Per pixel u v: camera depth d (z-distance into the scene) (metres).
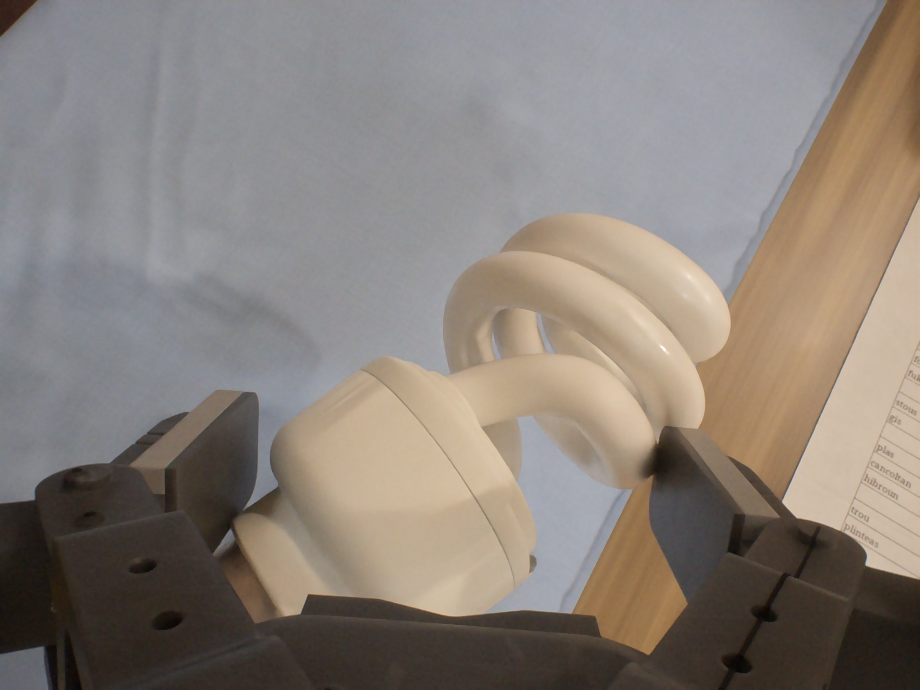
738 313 0.254
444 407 0.115
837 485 0.241
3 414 0.219
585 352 0.172
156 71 0.253
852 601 0.078
